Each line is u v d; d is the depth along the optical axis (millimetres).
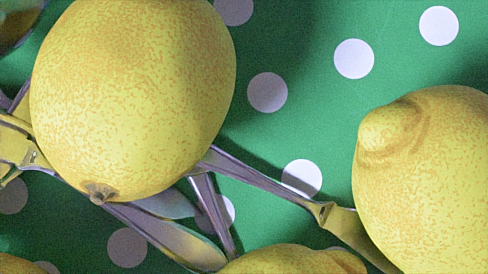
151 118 372
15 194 451
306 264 395
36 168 414
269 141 451
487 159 375
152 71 373
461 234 377
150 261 449
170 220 435
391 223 386
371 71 452
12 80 452
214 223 446
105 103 370
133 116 370
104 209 450
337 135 451
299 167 450
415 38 452
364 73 452
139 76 372
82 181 387
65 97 375
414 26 452
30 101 393
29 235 450
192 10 392
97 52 373
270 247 408
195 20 390
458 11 452
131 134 371
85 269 449
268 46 452
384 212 386
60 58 380
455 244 379
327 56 452
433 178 374
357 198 399
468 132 377
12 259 399
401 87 451
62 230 450
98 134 371
